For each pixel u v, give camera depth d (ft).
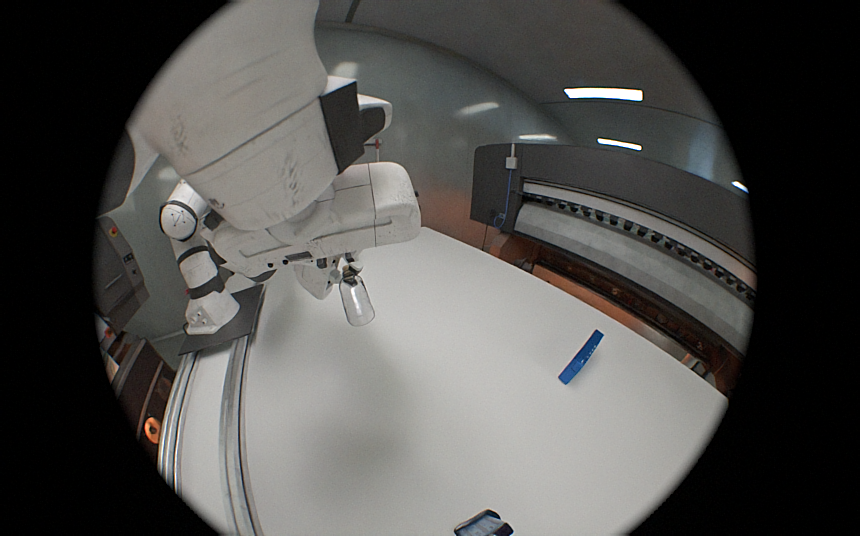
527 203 3.523
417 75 4.431
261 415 0.724
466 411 0.927
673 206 1.037
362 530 0.307
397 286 2.156
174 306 2.875
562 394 0.919
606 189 1.900
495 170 3.653
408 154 5.800
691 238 0.931
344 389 1.032
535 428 0.762
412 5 1.912
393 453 0.703
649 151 6.390
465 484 0.545
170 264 2.556
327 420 0.823
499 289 2.101
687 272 1.024
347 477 0.549
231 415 0.562
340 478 0.537
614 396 0.768
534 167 2.873
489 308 1.803
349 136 0.257
